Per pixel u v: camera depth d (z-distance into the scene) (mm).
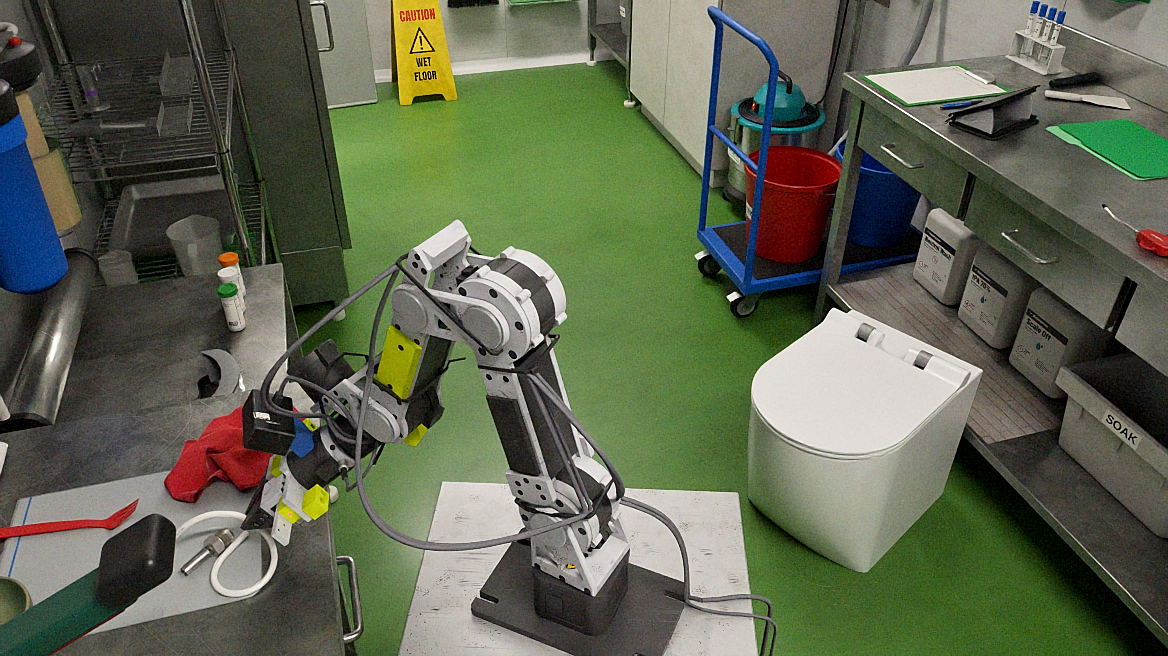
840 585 2116
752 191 2910
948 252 2630
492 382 812
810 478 1922
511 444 836
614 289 3168
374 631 2006
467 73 4967
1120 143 2066
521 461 841
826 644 1984
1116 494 2042
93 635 977
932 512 2308
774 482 2014
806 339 2172
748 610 967
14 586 967
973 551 2203
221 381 1490
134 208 2420
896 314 2659
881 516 2027
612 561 913
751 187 2909
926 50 3094
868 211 2989
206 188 2505
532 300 760
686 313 3047
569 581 897
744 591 988
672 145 4188
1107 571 1880
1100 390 2158
